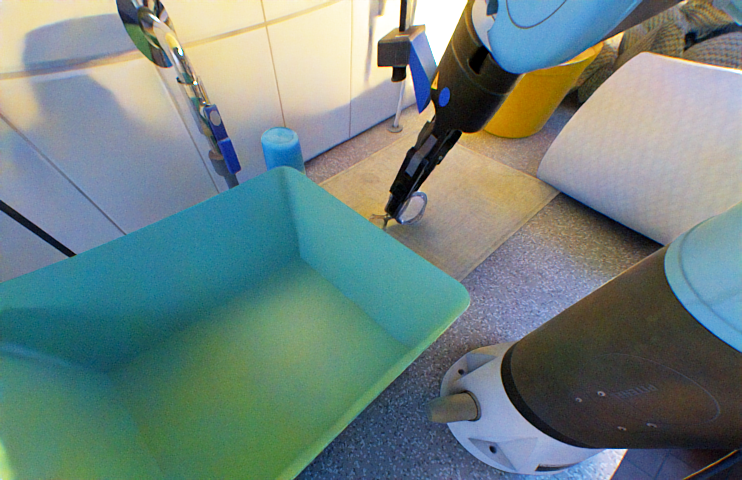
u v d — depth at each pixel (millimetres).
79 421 214
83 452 197
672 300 98
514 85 228
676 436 118
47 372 228
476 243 371
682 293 96
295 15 335
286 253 341
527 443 192
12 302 203
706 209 300
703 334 92
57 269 207
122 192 325
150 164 325
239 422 252
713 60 476
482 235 379
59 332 231
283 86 369
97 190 311
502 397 191
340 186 434
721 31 487
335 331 301
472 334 302
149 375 275
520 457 205
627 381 115
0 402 184
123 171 314
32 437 181
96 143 288
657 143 309
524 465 206
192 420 253
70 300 222
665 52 476
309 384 270
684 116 299
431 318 240
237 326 304
